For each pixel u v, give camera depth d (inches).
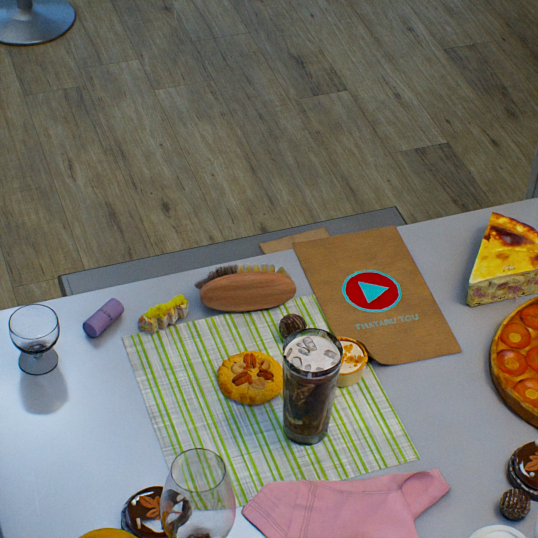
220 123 148.60
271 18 165.06
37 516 60.49
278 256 74.17
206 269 73.12
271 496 61.56
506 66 159.77
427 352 69.16
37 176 140.29
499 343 69.22
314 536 60.20
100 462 62.95
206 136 146.73
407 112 151.83
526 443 65.04
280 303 70.52
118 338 68.96
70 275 85.57
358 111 151.51
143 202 137.98
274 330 69.85
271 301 70.28
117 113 149.08
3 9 161.65
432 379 67.89
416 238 75.84
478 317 71.36
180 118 148.93
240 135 147.15
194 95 152.29
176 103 150.99
